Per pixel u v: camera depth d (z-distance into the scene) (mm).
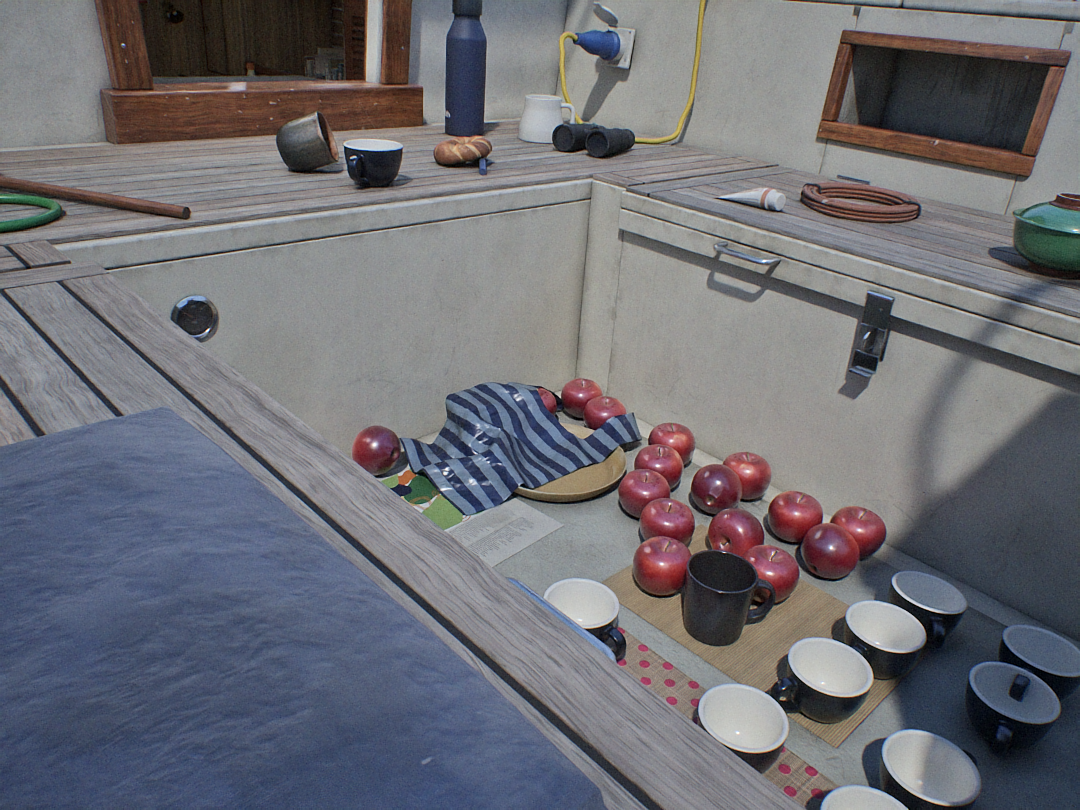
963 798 864
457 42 1795
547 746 346
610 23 2064
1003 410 1149
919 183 1655
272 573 420
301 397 1333
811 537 1215
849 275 1245
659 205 1469
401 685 362
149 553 419
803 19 1773
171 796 299
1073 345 1051
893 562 1283
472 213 1432
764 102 1866
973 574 1236
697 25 1957
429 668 377
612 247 1598
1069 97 1455
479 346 1551
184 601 390
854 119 1817
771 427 1433
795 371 1372
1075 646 1042
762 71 1858
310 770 315
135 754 314
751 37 1864
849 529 1247
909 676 1065
